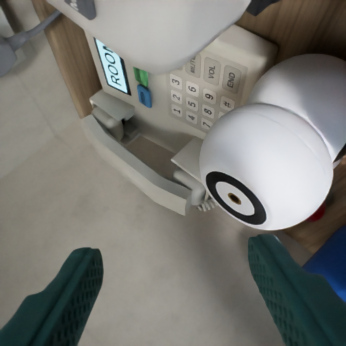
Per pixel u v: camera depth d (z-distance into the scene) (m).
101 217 0.428
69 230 0.419
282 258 0.105
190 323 0.372
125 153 0.342
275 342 0.365
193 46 0.125
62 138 0.482
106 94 0.372
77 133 0.486
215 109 0.285
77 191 0.444
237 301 0.384
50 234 0.416
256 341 0.365
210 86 0.265
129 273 0.396
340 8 0.179
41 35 0.356
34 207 0.432
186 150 0.330
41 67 0.383
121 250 0.408
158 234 0.419
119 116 0.355
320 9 0.188
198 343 0.363
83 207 0.433
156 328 0.369
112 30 0.120
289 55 0.225
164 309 0.378
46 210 0.430
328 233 0.348
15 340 0.074
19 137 0.427
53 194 0.441
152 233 0.419
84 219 0.426
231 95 0.259
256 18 0.222
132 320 0.372
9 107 0.383
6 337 0.076
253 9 0.155
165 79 0.292
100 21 0.121
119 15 0.110
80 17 0.130
